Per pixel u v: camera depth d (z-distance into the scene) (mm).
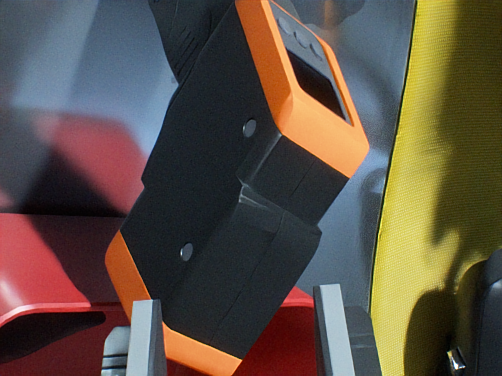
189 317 364
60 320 467
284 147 354
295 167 361
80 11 455
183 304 360
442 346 672
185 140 380
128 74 479
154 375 251
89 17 459
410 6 564
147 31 477
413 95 585
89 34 461
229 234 356
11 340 463
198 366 378
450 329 671
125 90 481
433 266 641
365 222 597
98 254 442
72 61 461
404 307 638
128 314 375
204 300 364
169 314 362
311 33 400
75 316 469
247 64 368
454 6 581
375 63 563
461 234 647
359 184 585
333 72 393
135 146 493
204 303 364
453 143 616
